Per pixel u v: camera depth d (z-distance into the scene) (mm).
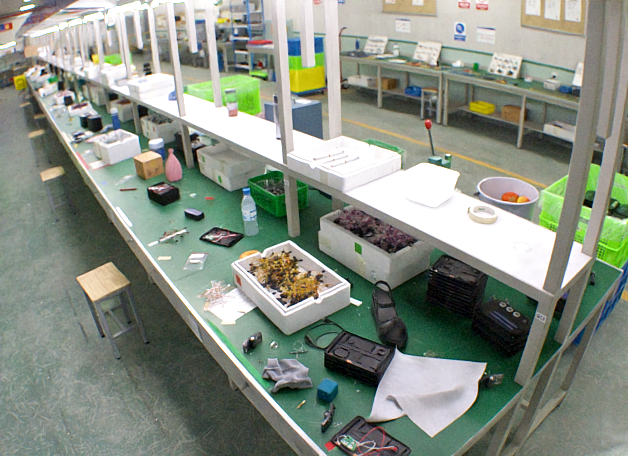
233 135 2336
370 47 7247
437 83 6592
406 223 1435
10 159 6144
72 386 2244
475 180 4378
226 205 2424
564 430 1845
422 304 1630
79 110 4819
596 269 1727
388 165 1756
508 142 5361
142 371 2370
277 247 1847
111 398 2186
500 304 1476
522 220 1414
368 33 7330
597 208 1139
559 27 4673
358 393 1289
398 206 1539
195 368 2393
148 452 1896
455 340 1453
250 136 2301
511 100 5672
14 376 2275
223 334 1540
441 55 6328
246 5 9277
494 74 5532
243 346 1439
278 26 1633
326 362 1377
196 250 2036
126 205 2504
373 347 1359
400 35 6800
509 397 1218
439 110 5946
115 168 3065
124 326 2709
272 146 2142
